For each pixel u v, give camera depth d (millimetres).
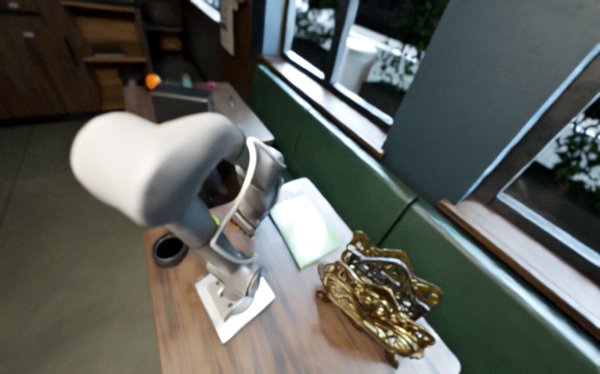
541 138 654
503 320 625
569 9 480
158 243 587
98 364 966
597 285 619
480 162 674
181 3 3465
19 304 1064
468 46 637
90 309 1100
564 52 498
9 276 1136
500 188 760
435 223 746
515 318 604
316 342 511
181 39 3564
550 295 586
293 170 1370
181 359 447
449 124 721
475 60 631
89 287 1166
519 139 681
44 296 1103
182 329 483
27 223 1344
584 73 566
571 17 480
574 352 526
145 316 1120
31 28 1616
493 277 635
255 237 680
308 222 747
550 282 596
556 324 554
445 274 733
